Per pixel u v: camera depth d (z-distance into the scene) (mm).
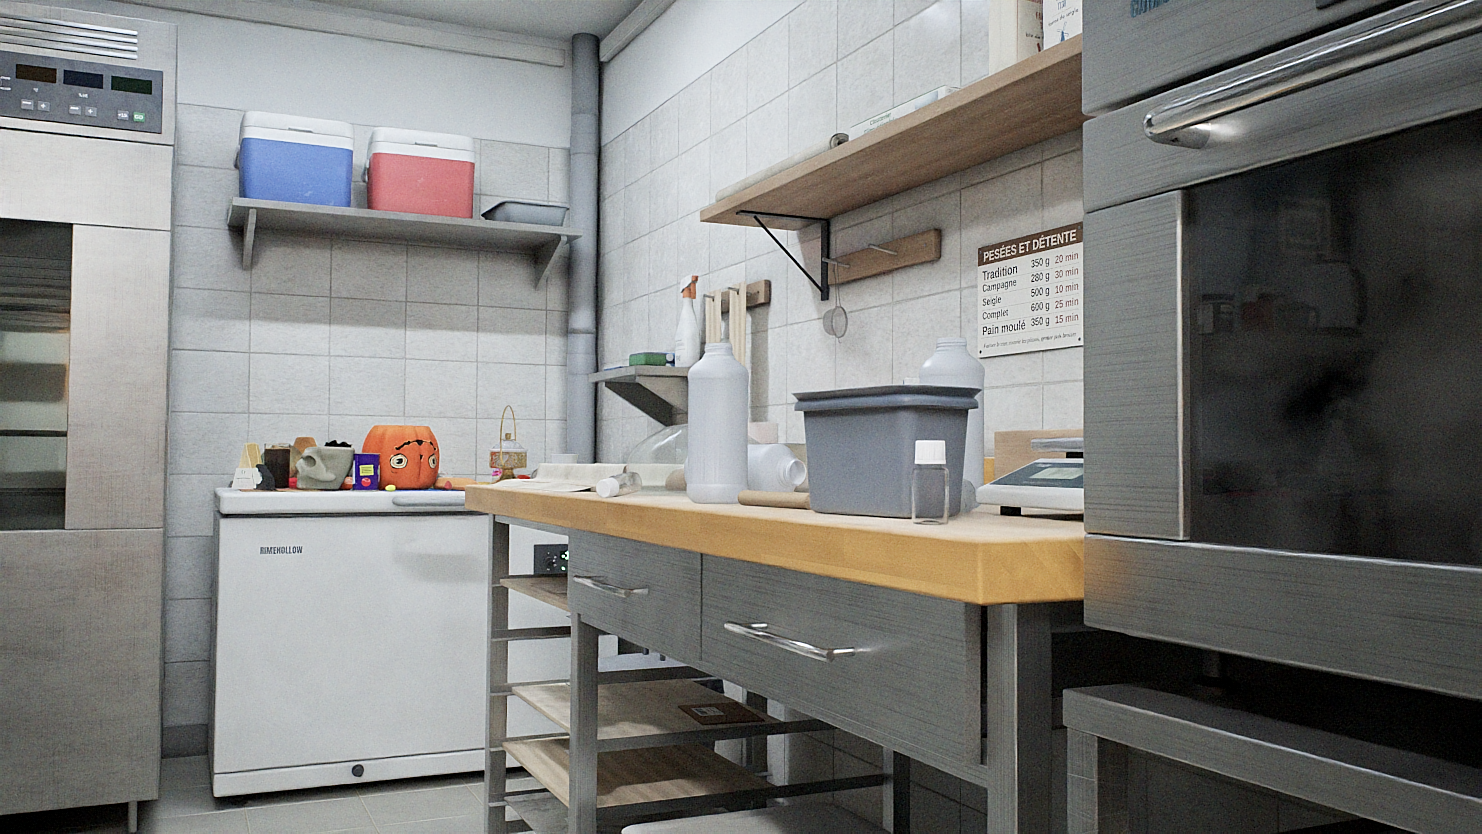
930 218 2495
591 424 4387
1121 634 1152
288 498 3384
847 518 1301
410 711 3517
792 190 2578
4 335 3621
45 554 2909
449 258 4295
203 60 3983
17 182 2907
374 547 3488
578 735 2119
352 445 4138
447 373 4280
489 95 4377
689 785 2351
